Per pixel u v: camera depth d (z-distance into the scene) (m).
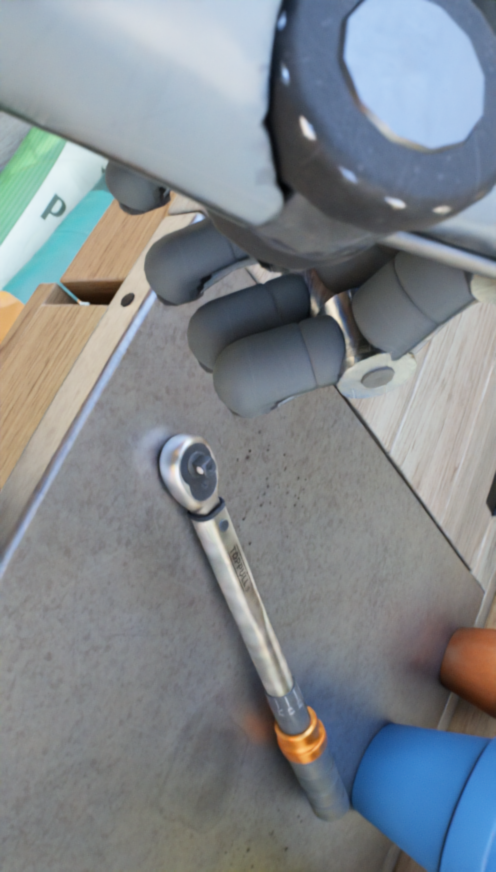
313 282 0.132
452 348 0.491
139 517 0.261
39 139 0.832
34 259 0.766
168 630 0.282
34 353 0.327
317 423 0.354
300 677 0.378
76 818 0.251
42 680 0.231
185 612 0.290
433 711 0.585
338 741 0.433
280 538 0.341
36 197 0.809
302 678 0.380
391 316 0.109
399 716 0.517
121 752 0.268
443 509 0.520
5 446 0.296
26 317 0.359
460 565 0.575
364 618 0.433
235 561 0.286
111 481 0.247
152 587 0.271
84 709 0.249
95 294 0.356
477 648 0.559
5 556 0.215
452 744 0.447
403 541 0.465
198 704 0.305
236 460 0.304
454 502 0.538
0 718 0.218
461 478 0.543
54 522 0.228
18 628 0.221
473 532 0.590
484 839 0.376
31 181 0.809
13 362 0.335
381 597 0.450
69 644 0.239
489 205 0.055
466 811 0.392
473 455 0.560
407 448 0.449
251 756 0.348
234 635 0.321
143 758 0.279
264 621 0.306
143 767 0.280
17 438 0.294
